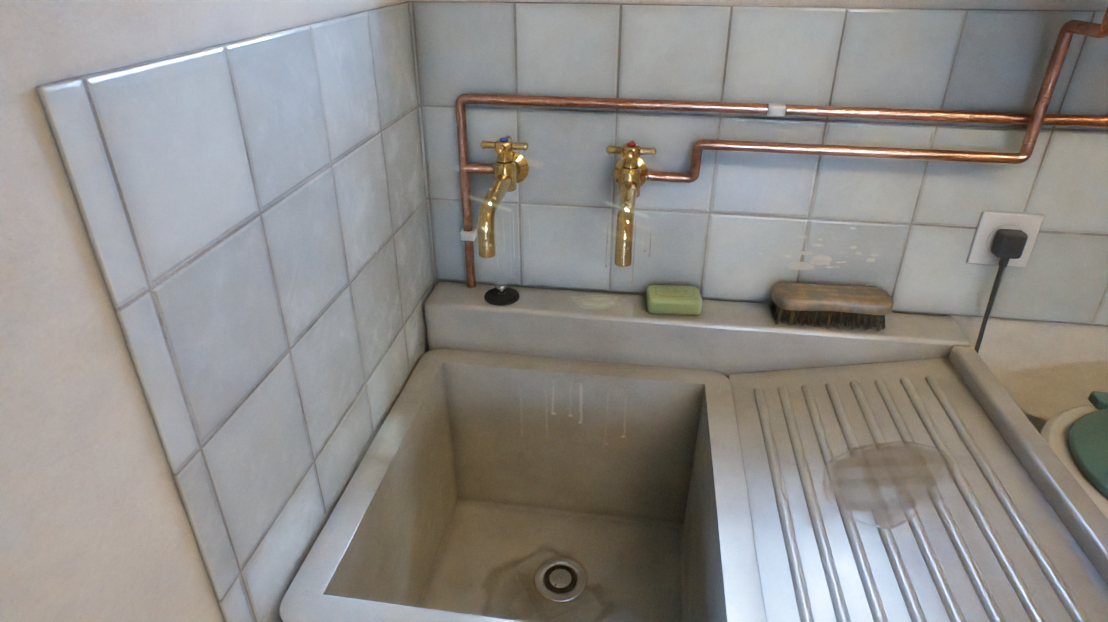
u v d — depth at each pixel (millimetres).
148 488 495
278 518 674
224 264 559
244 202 581
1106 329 1012
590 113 973
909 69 882
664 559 1086
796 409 940
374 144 852
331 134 734
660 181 991
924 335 983
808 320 1005
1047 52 849
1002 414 826
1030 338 1037
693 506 1029
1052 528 694
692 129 962
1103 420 896
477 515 1171
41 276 394
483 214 871
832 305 982
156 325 484
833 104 917
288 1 639
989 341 1050
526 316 1056
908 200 962
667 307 1027
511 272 1115
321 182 719
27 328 388
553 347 1075
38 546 405
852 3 861
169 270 493
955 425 848
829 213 988
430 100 1000
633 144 926
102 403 446
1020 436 788
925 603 648
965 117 882
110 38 432
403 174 962
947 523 719
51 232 399
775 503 796
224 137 547
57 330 408
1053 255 966
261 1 595
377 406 922
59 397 412
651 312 1034
